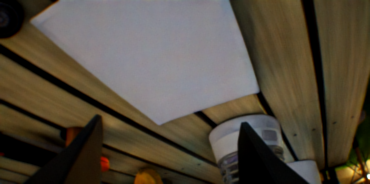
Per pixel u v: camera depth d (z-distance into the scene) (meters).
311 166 0.752
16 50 0.176
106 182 0.606
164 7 0.177
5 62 0.181
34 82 0.223
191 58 0.239
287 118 0.447
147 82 0.256
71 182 0.075
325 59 0.301
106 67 0.220
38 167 0.430
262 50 0.268
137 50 0.211
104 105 0.311
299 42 0.264
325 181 1.578
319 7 0.218
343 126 0.545
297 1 0.209
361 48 0.288
